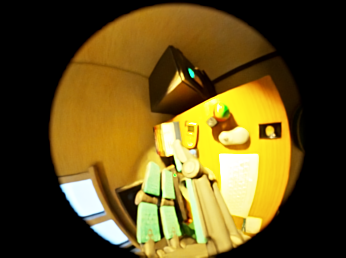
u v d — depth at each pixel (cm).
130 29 14.8
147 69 48.7
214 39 27.0
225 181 23.0
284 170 8.3
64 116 12.9
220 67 54.8
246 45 24.3
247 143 18.9
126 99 41.5
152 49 32.5
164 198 6.8
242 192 17.3
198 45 33.2
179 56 29.1
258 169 15.4
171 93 31.9
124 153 35.6
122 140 36.3
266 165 13.5
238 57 38.8
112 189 25.1
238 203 17.4
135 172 37.2
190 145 34.3
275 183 9.8
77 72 15.0
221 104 18.5
